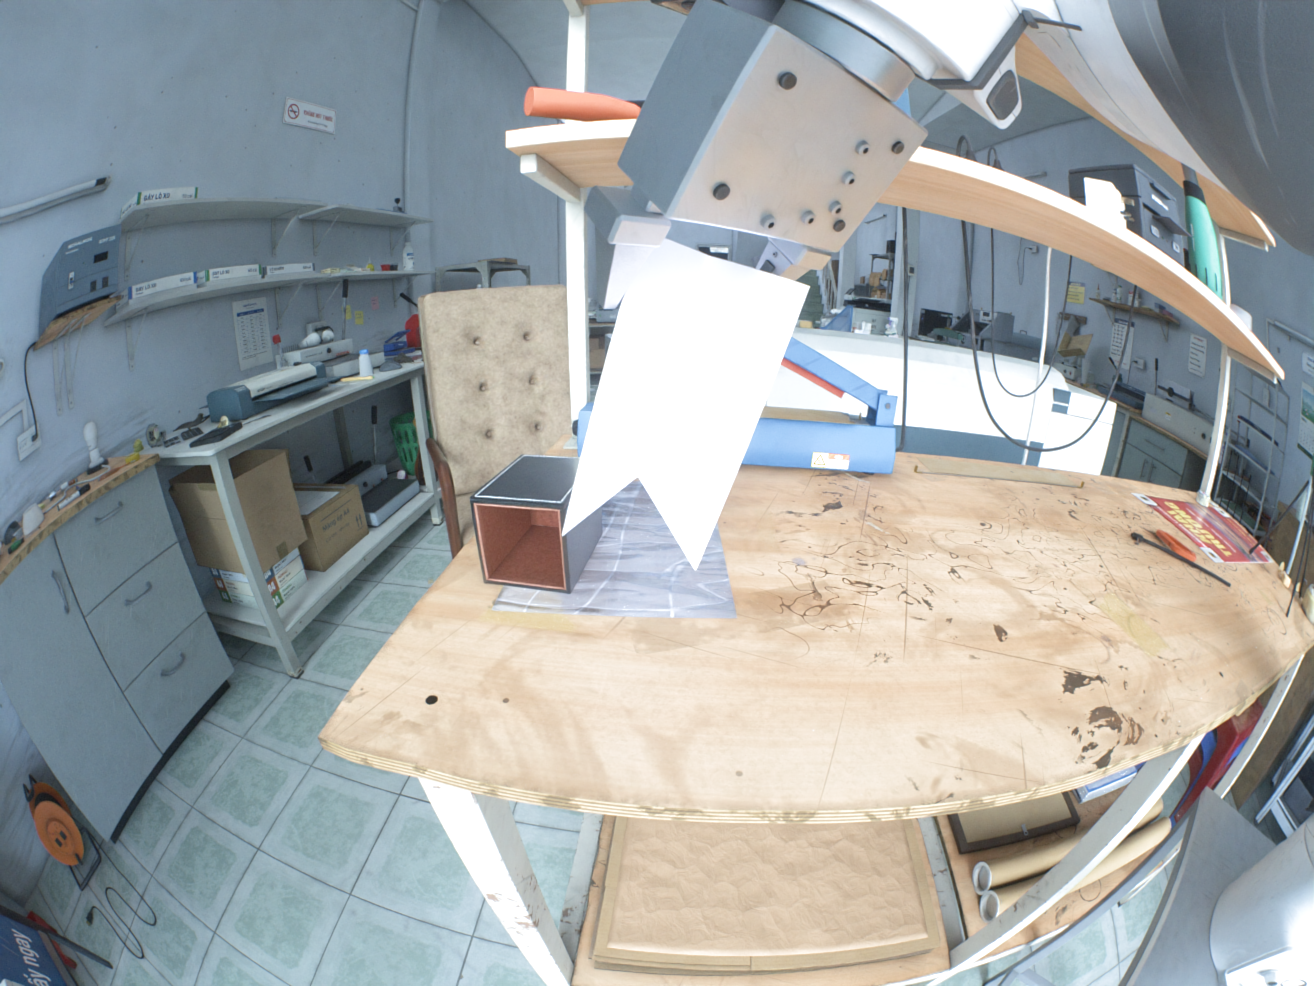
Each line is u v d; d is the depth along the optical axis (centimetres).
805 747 24.1
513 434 156.8
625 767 23.3
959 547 43.7
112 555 77.6
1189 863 15.6
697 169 13.0
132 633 83.3
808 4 9.4
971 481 60.7
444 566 202.0
